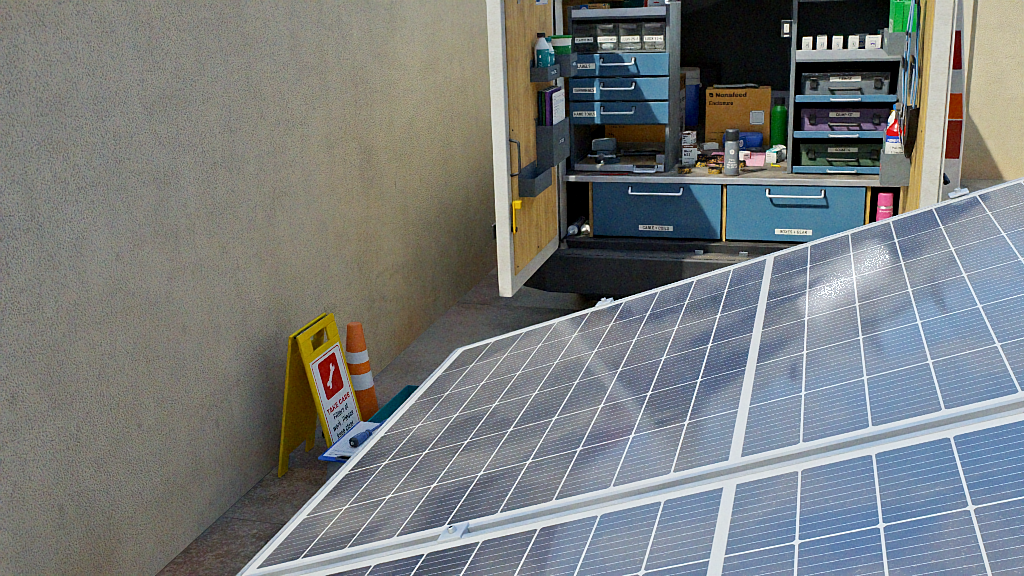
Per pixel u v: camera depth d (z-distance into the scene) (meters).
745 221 4.641
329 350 3.791
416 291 5.229
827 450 1.321
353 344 4.063
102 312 2.896
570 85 4.810
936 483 1.130
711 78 6.597
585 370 2.070
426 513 1.640
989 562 0.957
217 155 3.421
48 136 2.659
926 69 3.456
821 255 2.225
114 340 2.952
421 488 1.764
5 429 2.561
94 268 2.855
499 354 2.480
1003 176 8.597
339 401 3.808
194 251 3.318
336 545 1.656
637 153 5.064
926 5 3.549
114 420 2.968
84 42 2.773
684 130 5.860
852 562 1.045
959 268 1.793
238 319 3.596
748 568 1.110
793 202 4.556
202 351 3.389
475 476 1.719
